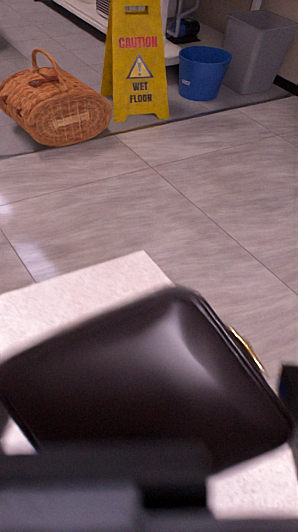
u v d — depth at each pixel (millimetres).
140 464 66
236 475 320
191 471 64
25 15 3000
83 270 452
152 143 1939
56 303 421
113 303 424
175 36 2273
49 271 1385
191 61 2018
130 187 1708
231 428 104
